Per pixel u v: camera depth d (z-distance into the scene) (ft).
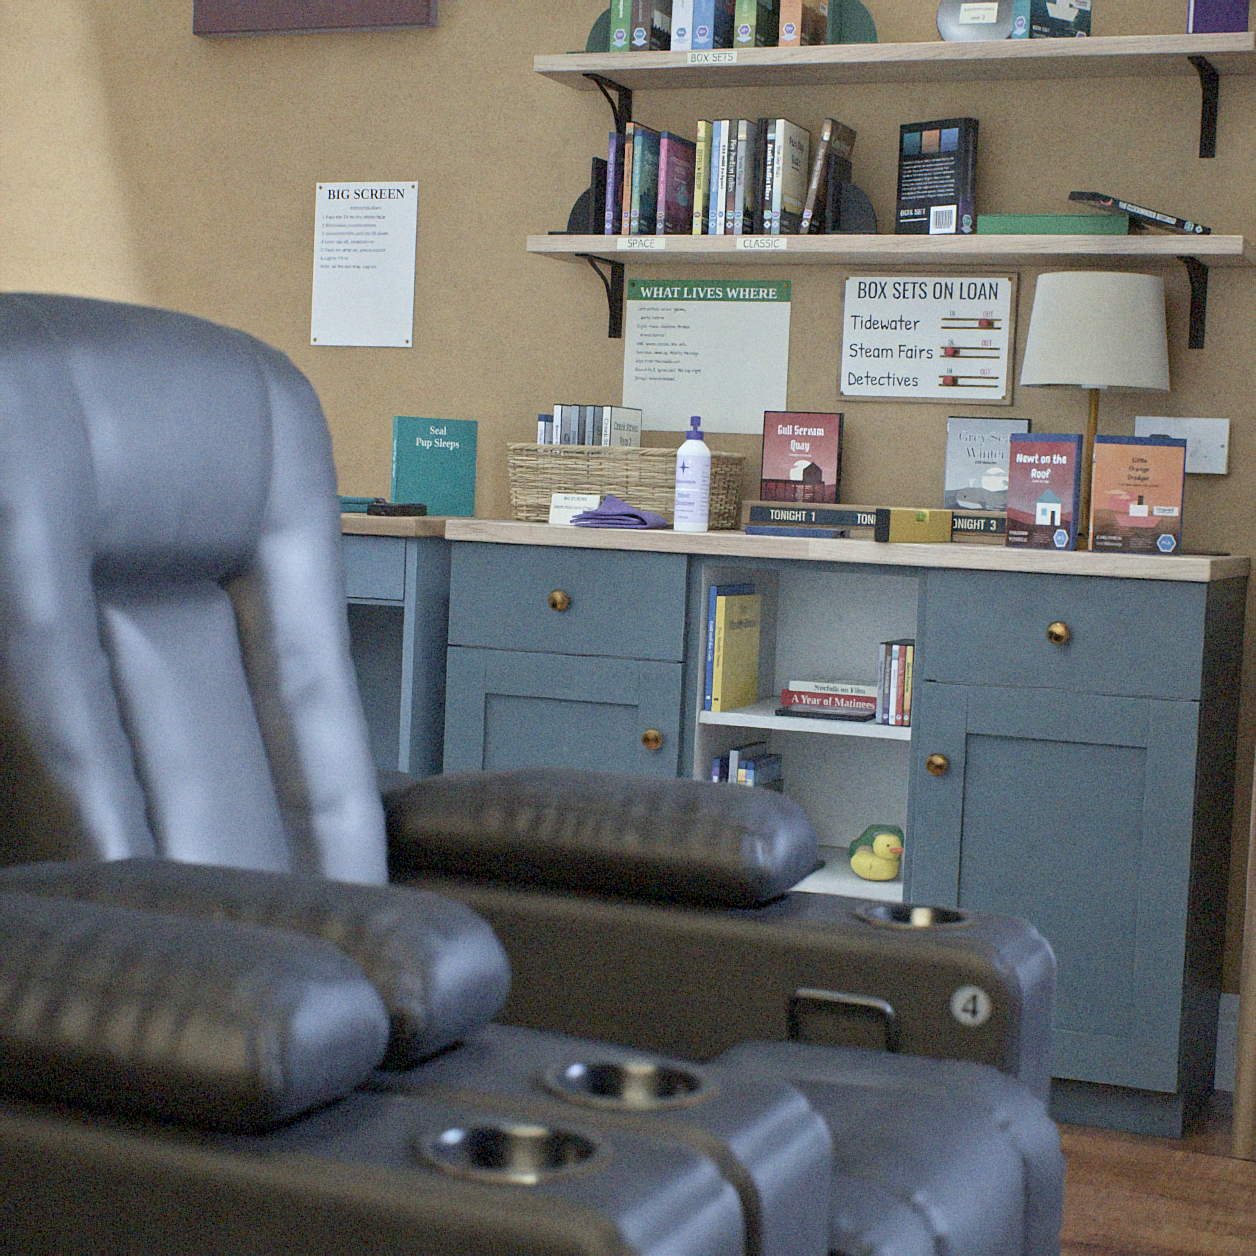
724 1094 4.766
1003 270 12.279
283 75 13.914
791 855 6.863
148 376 6.292
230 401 6.657
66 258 14.571
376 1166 4.161
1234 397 11.845
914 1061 6.397
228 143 14.081
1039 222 11.585
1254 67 11.549
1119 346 11.307
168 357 6.414
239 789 6.475
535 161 13.299
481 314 13.471
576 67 12.501
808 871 7.082
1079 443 11.049
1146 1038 10.826
